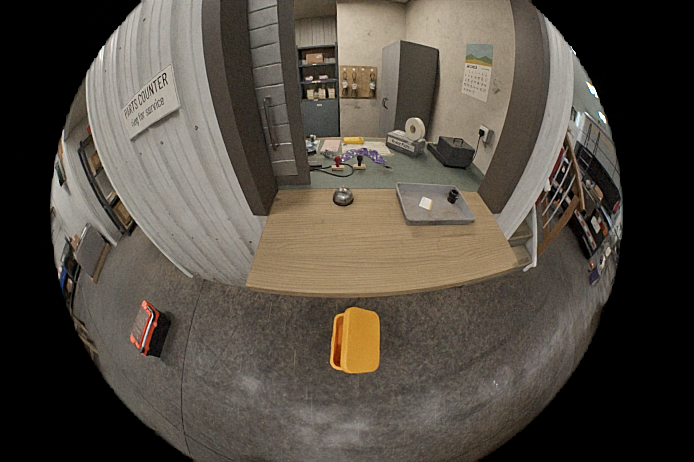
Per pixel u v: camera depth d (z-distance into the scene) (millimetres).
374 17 1376
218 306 1216
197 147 467
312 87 3047
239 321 1147
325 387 815
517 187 538
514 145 446
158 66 218
